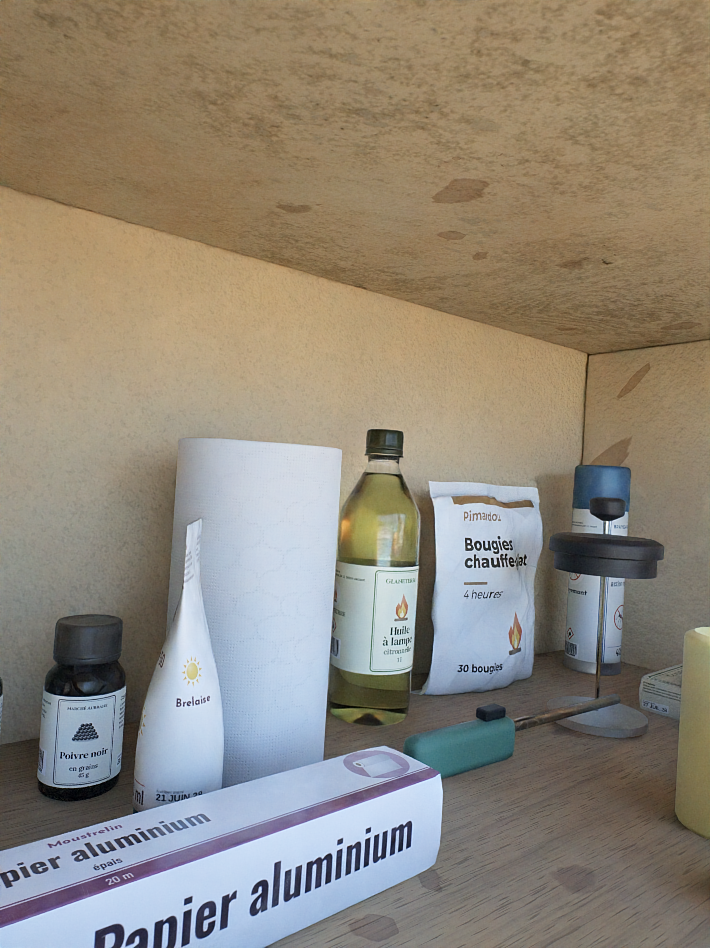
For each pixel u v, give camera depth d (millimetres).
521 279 612
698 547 781
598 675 612
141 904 252
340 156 402
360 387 682
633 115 340
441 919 316
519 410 834
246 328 602
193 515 442
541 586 869
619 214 460
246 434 604
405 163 406
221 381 588
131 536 543
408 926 310
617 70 305
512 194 439
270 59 313
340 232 524
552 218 473
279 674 436
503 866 365
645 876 363
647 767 512
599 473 778
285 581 436
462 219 484
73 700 403
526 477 845
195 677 346
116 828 286
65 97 356
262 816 304
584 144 371
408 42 295
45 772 406
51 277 502
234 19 287
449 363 758
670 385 819
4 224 482
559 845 390
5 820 380
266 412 616
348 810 318
